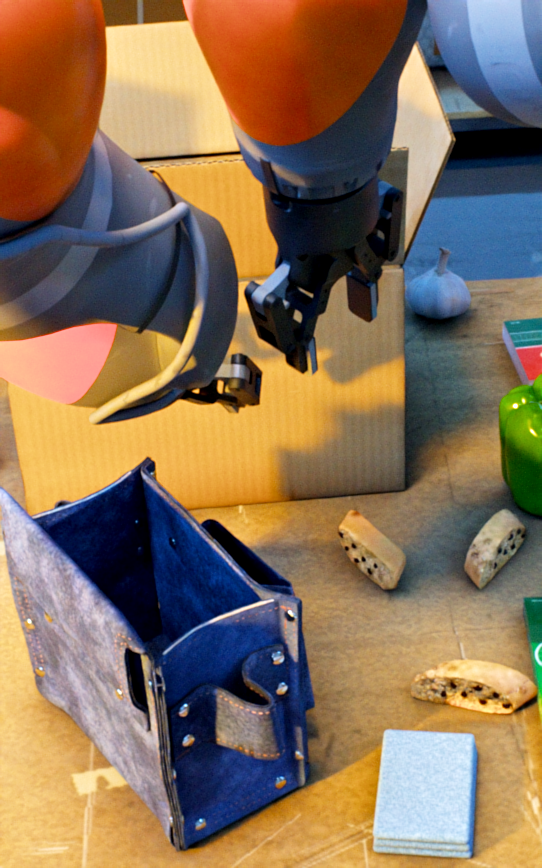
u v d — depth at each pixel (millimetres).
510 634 1299
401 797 1142
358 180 1051
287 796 1175
